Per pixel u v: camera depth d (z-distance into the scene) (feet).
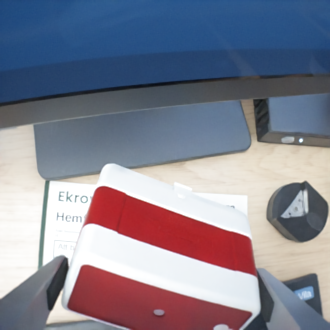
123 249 0.440
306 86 0.874
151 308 0.448
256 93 0.853
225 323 0.461
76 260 0.412
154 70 0.681
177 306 0.444
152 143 1.156
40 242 1.029
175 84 0.741
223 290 0.447
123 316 0.459
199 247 0.507
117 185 0.550
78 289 0.436
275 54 0.717
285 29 0.647
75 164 1.085
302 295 1.091
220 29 0.614
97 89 0.692
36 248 1.026
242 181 1.228
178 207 0.567
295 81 0.840
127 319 0.462
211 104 1.242
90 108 0.748
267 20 0.615
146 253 0.451
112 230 0.460
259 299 0.463
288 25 0.638
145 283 0.422
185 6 0.546
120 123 1.153
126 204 0.521
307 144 1.288
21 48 0.534
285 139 1.212
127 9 0.524
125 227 0.478
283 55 0.725
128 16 0.538
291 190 1.205
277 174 1.264
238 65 0.726
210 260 0.490
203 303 0.440
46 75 0.612
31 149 1.111
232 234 0.561
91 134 1.123
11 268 0.991
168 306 0.445
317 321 0.359
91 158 1.101
